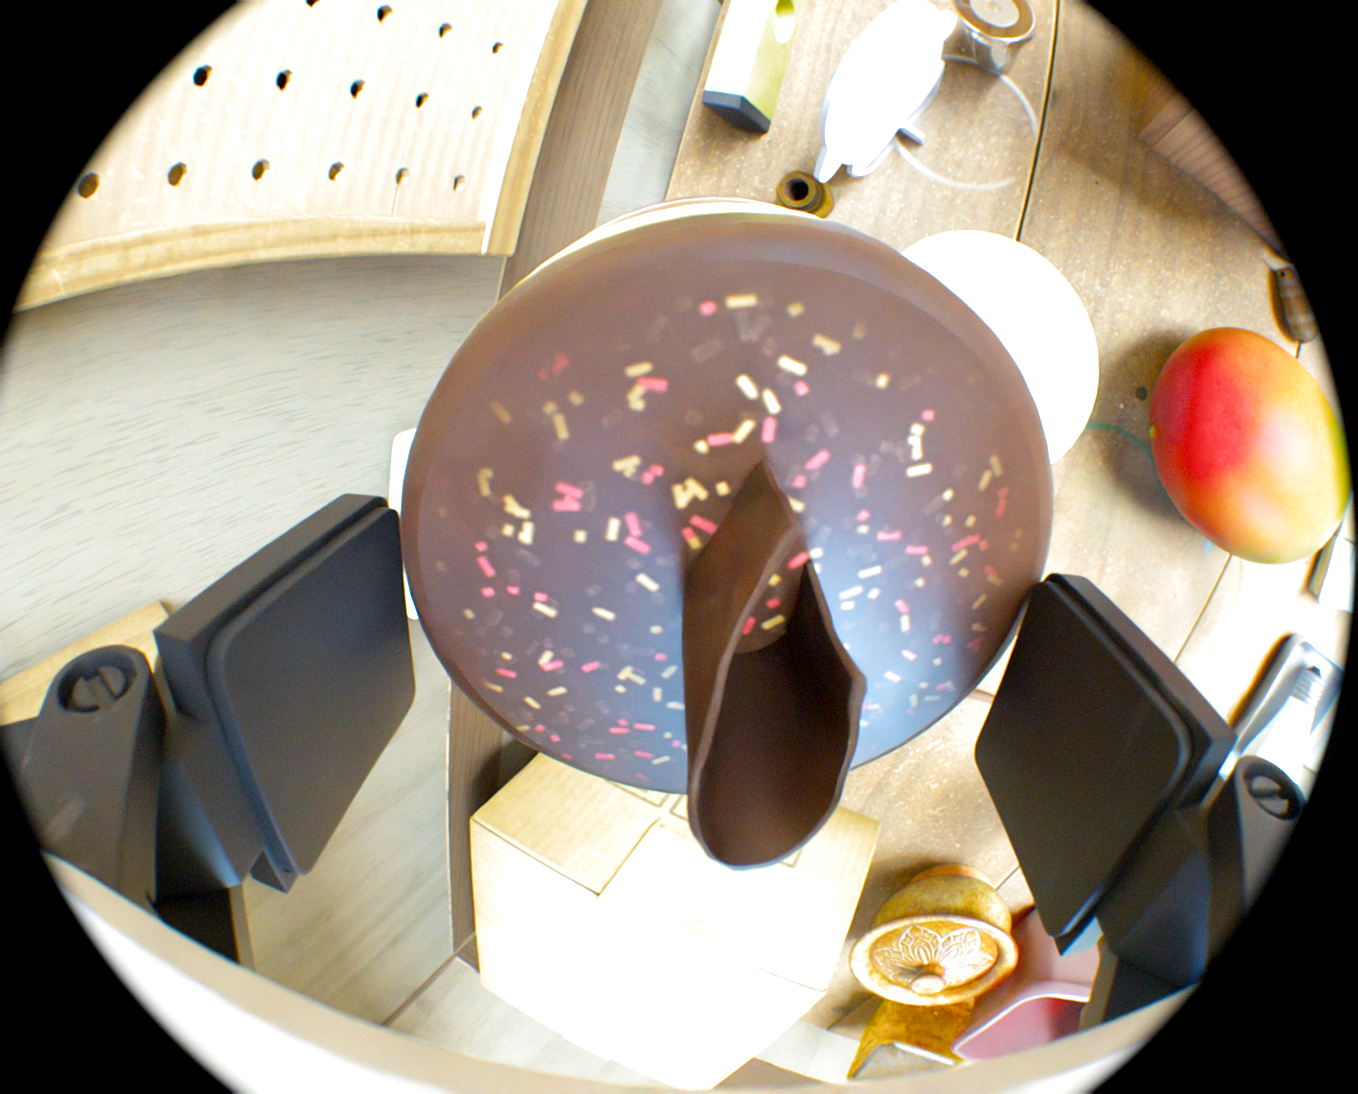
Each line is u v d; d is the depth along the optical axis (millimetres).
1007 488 66
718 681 53
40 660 112
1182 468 203
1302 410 145
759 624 76
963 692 84
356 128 123
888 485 66
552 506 68
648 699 84
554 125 233
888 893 434
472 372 60
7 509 91
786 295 55
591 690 83
